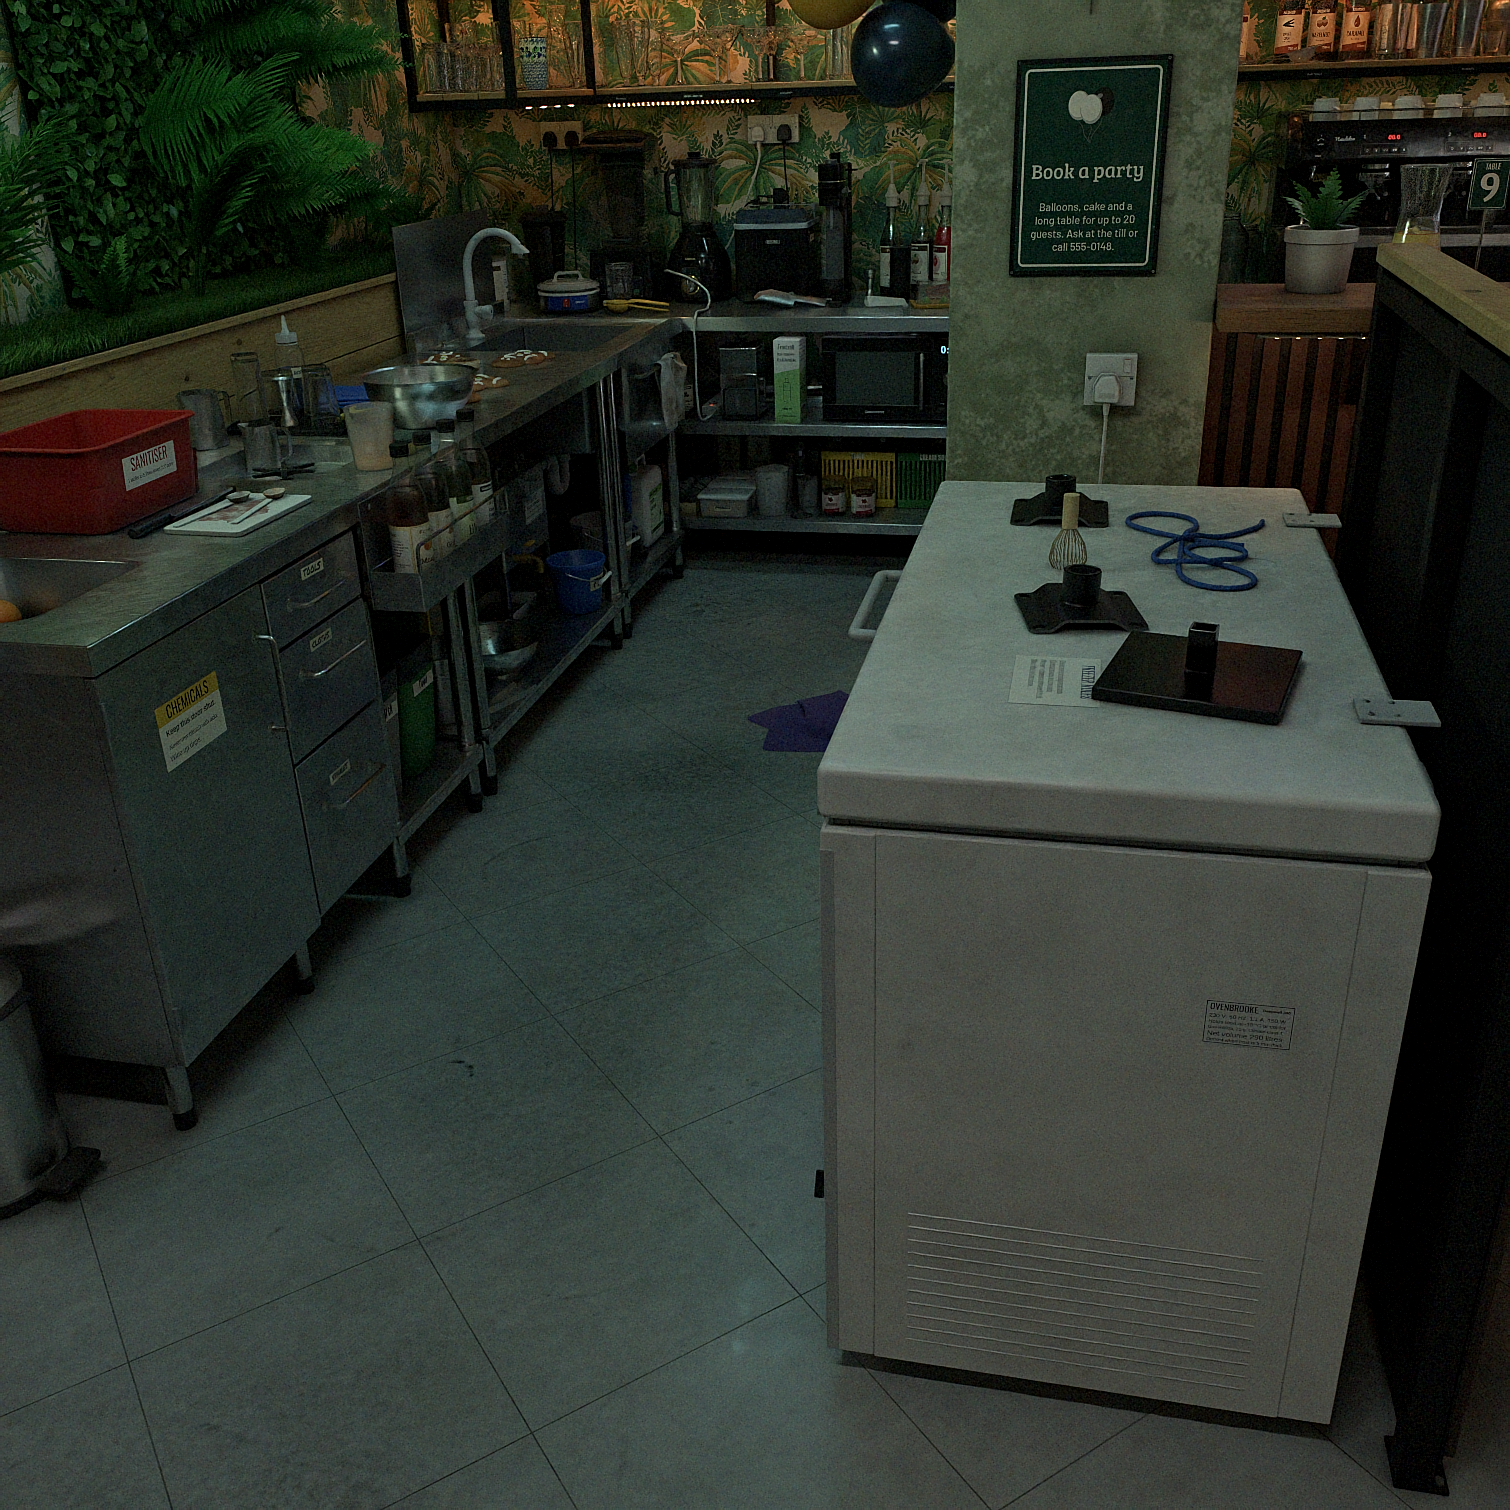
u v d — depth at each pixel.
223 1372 1.888
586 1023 2.571
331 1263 2.059
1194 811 1.416
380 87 4.582
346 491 2.665
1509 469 1.625
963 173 2.452
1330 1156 1.546
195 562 2.280
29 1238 2.125
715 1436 1.773
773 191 4.855
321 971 2.753
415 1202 2.168
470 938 2.844
